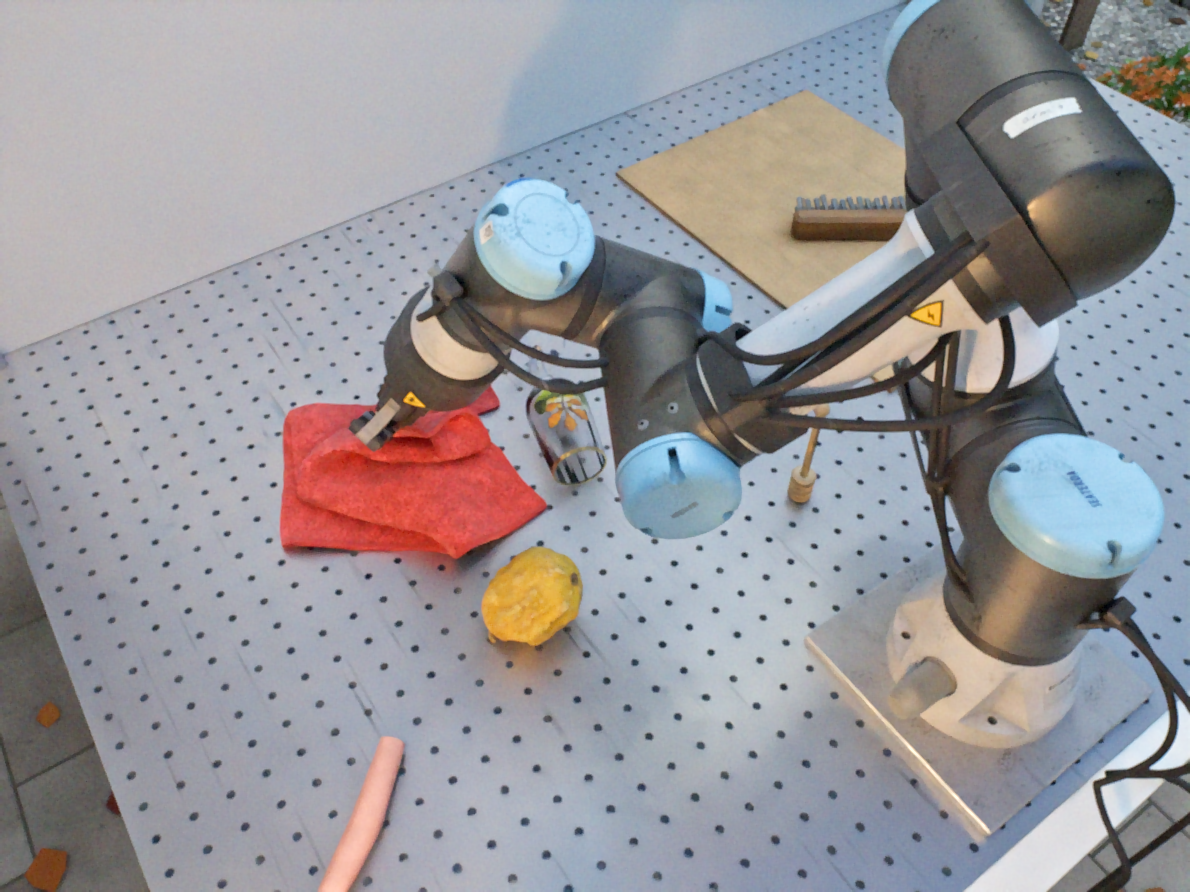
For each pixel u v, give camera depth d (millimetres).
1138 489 544
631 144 1147
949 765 652
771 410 470
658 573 763
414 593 753
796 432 473
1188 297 966
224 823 641
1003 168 402
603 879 616
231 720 687
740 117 1185
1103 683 690
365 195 1049
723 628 731
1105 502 538
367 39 936
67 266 907
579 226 521
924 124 460
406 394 637
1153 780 657
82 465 838
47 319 929
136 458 843
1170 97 2211
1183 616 734
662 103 1204
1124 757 668
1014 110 410
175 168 907
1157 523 529
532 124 1120
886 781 655
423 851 628
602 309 542
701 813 642
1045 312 419
